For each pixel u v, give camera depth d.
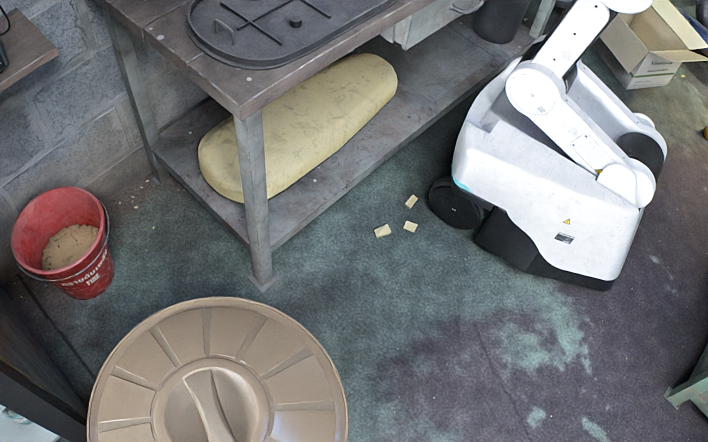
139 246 1.668
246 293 1.615
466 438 1.451
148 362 0.963
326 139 1.548
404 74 1.801
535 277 1.682
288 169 1.489
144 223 1.705
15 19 0.994
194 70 0.928
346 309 1.607
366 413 1.473
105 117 1.468
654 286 1.690
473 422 1.472
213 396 0.920
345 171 1.604
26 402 0.923
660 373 1.552
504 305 1.634
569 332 1.603
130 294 1.595
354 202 1.773
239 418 0.934
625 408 1.499
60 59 1.214
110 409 0.932
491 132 1.444
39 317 1.547
